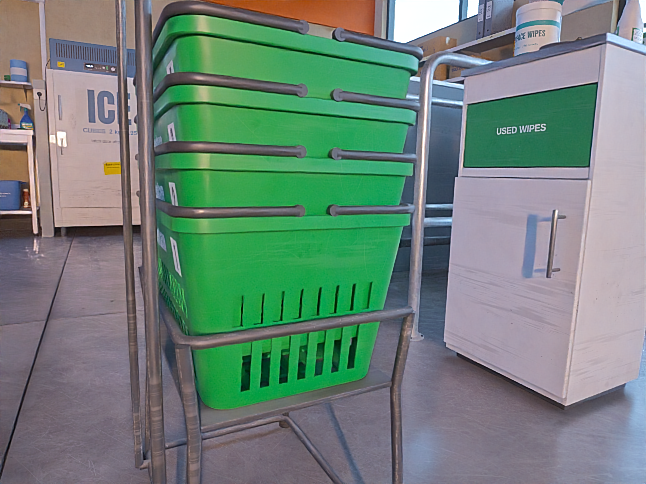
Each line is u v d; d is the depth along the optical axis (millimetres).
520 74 1123
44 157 3640
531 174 1110
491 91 1208
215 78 404
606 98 951
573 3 1313
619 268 1076
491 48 3927
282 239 473
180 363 433
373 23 5590
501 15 3671
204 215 418
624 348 1147
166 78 408
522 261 1128
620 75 965
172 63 439
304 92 448
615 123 981
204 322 464
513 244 1150
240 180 442
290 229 467
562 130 1031
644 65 1005
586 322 1040
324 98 477
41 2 3927
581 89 985
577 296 1009
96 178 3725
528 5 1230
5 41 3877
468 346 1309
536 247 1089
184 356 432
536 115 1090
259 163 440
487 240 1227
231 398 498
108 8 4221
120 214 3912
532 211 1095
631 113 1006
